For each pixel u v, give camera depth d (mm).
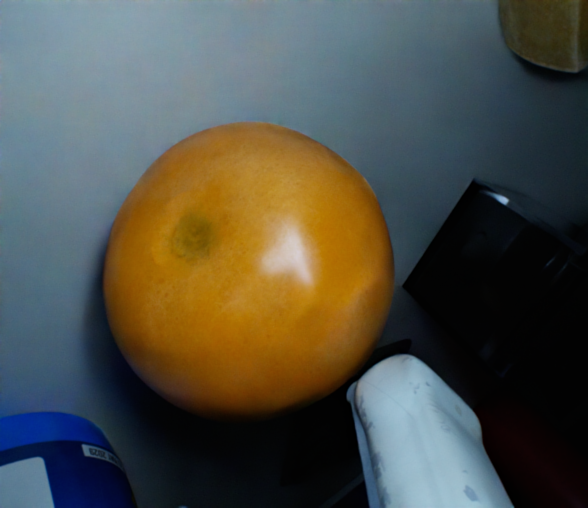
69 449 151
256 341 94
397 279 219
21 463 141
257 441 245
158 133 124
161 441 204
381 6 134
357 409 72
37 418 156
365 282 97
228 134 104
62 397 162
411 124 166
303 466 280
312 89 139
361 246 98
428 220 204
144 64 113
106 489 149
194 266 95
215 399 99
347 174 104
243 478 261
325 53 134
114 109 116
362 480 341
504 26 154
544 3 133
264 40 124
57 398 161
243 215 94
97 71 109
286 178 95
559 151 222
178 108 123
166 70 116
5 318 134
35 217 122
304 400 105
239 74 126
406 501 54
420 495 54
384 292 103
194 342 93
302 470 280
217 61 121
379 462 61
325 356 97
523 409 371
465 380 337
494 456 366
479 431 72
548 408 501
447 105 169
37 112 108
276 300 92
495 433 366
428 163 183
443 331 274
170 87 119
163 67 115
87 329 151
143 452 203
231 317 92
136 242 100
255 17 119
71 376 159
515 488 356
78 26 102
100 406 174
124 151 123
